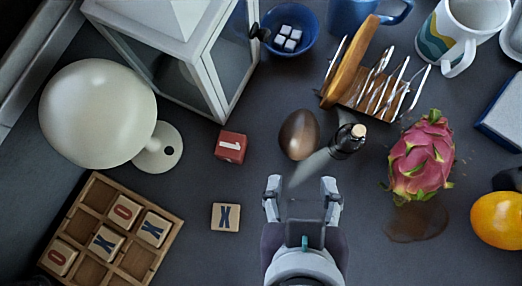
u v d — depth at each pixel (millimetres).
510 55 444
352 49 381
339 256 183
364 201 440
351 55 364
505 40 454
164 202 467
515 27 455
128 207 445
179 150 465
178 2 264
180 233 456
